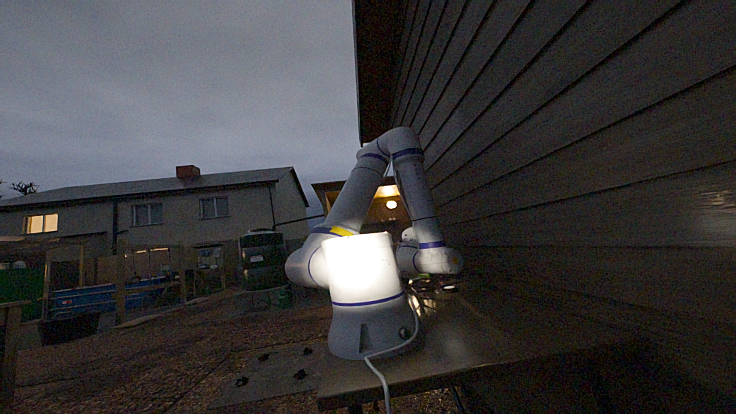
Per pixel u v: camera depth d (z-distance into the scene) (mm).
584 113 419
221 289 7008
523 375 763
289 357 1796
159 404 1388
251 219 10423
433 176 1161
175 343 2477
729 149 271
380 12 1214
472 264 943
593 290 466
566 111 452
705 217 302
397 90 1454
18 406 1581
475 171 794
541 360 365
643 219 366
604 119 388
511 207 650
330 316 2750
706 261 311
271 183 10862
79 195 10484
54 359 2464
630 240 386
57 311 5309
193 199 10441
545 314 526
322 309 3115
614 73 367
